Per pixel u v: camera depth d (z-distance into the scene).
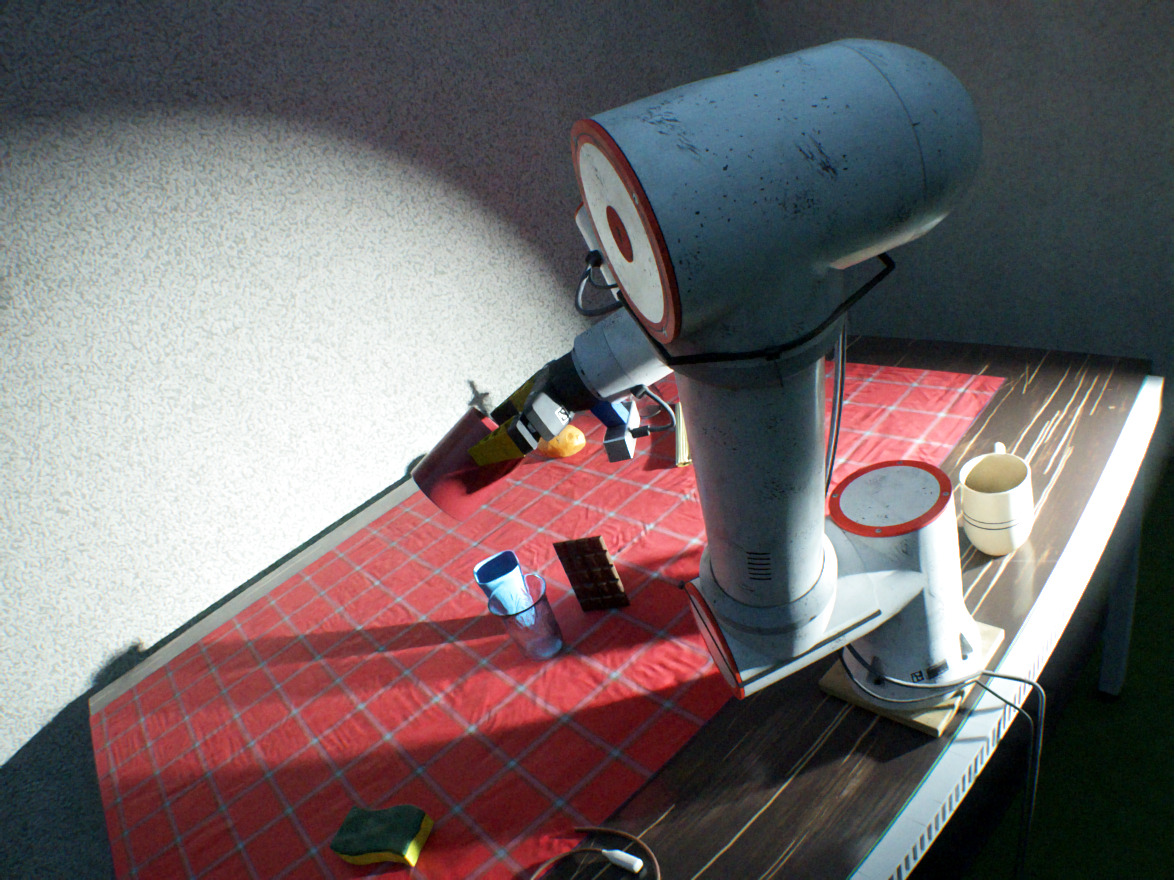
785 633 0.584
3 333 1.188
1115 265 1.762
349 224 1.580
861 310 2.617
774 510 0.483
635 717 0.839
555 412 0.744
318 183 1.522
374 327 1.653
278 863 0.796
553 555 1.208
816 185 0.314
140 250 1.328
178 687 1.239
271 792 0.917
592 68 1.877
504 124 1.758
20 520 1.252
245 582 1.557
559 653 0.989
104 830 1.399
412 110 1.616
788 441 0.438
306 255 1.535
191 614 1.491
